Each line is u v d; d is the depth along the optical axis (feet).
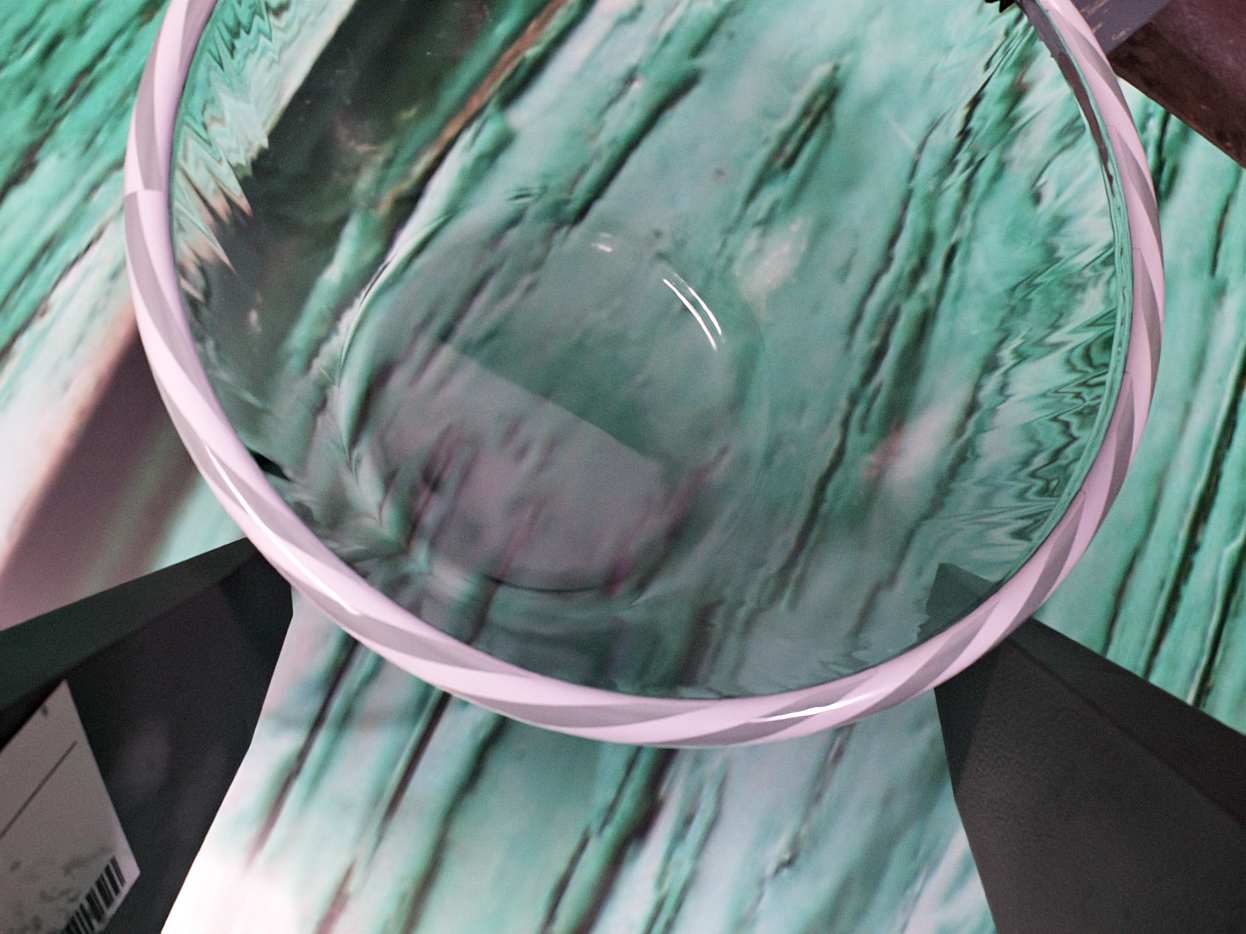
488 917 0.482
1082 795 0.225
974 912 0.534
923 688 0.231
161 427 0.483
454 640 0.213
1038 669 0.248
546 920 0.488
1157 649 0.581
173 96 0.215
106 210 0.491
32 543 0.462
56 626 0.218
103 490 0.473
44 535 0.463
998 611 0.237
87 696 0.205
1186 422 0.608
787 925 0.512
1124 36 1.554
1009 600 0.239
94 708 0.208
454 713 0.493
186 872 0.255
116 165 0.495
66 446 0.471
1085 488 0.250
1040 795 0.243
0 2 0.492
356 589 0.208
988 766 0.271
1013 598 0.239
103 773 0.213
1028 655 0.253
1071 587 0.573
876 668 0.232
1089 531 0.245
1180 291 0.622
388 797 0.481
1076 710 0.230
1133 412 0.253
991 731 0.271
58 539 0.465
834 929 0.516
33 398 0.471
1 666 0.194
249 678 0.285
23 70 0.490
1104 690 0.231
